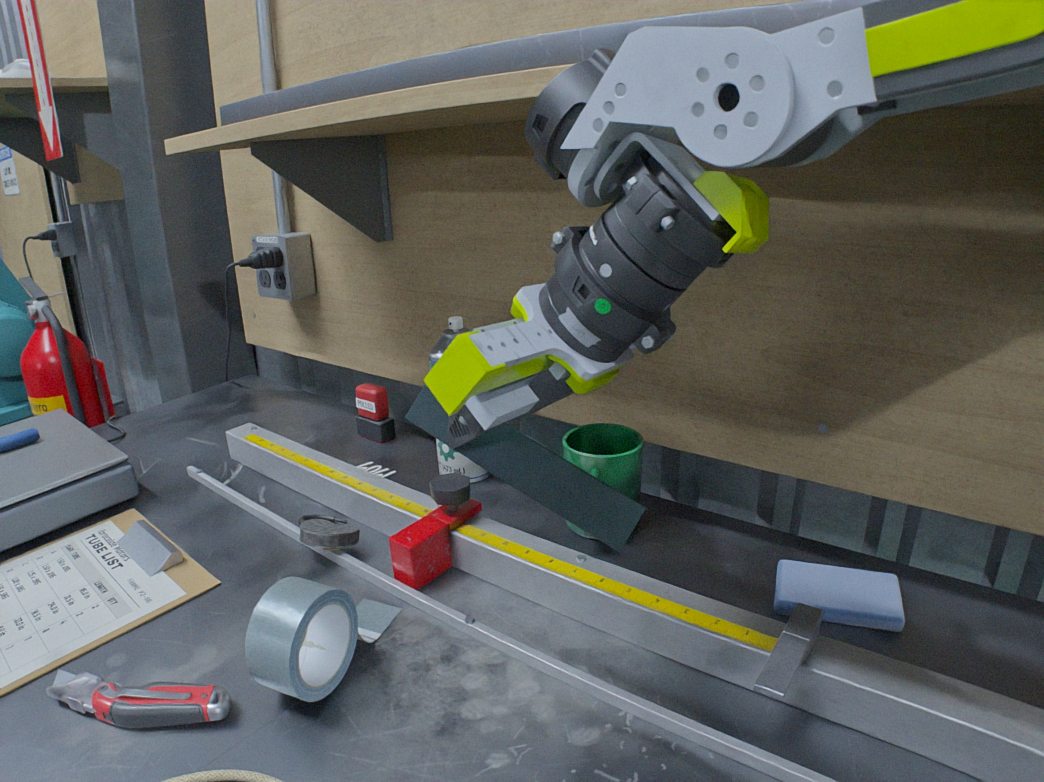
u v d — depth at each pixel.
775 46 0.224
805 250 0.578
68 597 0.574
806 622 0.424
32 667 0.482
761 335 0.629
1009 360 0.488
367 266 0.974
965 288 0.496
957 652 0.452
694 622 0.468
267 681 0.437
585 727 0.429
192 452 0.904
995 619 0.480
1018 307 0.473
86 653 0.505
